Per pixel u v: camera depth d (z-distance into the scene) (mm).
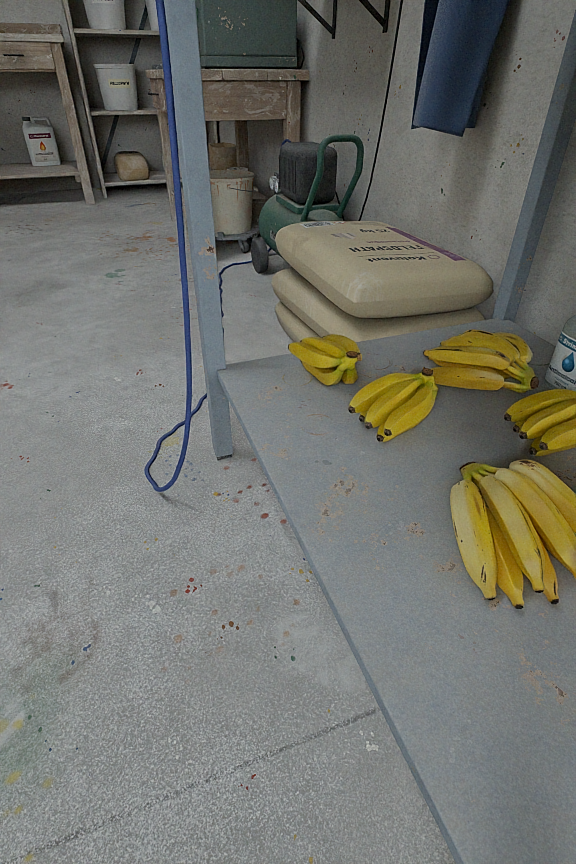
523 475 613
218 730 662
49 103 3375
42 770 624
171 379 1417
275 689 706
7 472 1087
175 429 1209
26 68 2773
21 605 816
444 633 523
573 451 776
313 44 1924
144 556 899
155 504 1008
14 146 3441
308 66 2001
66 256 2356
